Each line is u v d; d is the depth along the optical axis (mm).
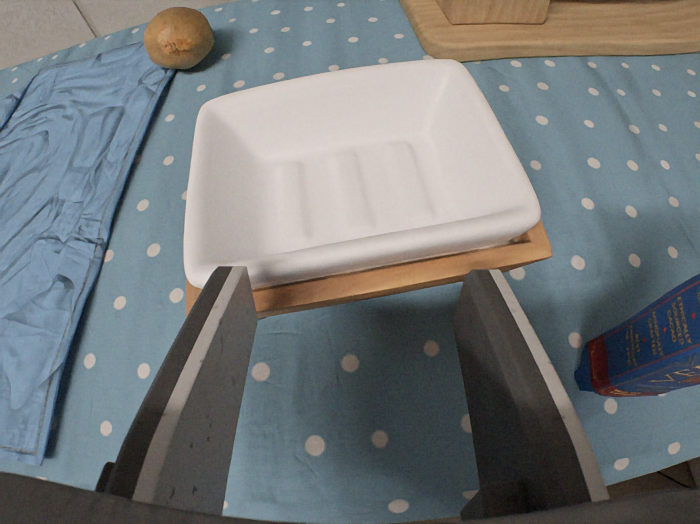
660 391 102
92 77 250
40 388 135
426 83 146
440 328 144
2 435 126
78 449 130
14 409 132
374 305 150
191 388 58
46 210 180
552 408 53
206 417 63
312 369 141
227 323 77
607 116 189
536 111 193
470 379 82
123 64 251
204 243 115
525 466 51
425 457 123
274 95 144
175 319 154
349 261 108
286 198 147
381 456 124
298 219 142
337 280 117
